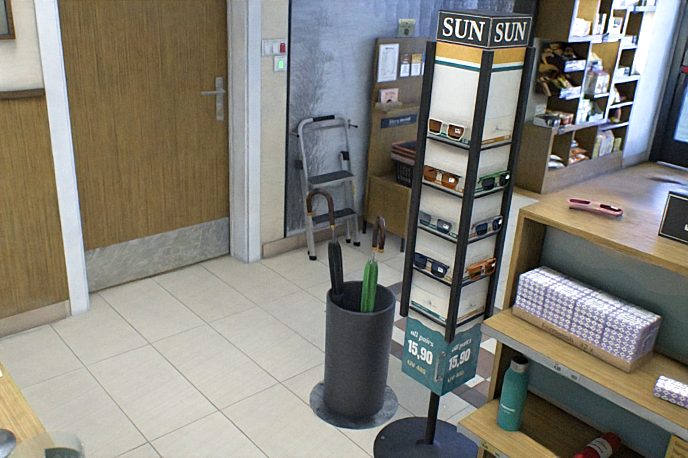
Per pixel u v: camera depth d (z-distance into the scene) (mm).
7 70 2726
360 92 4113
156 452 2426
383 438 2532
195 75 3483
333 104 3994
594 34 5249
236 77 3572
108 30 3103
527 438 1830
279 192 3933
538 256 1889
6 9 2628
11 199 2893
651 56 5999
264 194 3860
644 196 5553
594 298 1679
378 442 2516
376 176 4335
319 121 3963
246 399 2742
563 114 5418
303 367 2980
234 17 3462
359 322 2473
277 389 2817
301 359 3038
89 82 3122
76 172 3221
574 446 1809
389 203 4210
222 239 3955
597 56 5707
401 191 4102
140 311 3358
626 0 5435
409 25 4098
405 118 4338
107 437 2486
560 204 1811
